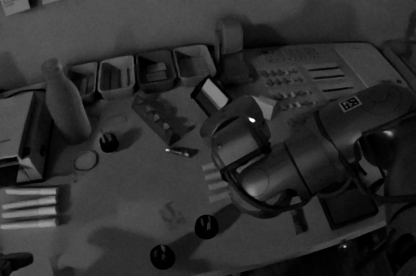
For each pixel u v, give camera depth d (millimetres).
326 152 247
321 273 1147
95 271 469
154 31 795
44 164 597
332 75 796
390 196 175
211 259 485
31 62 769
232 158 288
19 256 385
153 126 670
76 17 708
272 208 258
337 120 250
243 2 775
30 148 542
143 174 601
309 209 538
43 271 462
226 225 526
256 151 277
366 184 565
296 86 765
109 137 607
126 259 486
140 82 740
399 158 192
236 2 772
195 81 748
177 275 468
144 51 837
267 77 787
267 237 507
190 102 732
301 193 260
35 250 488
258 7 794
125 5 718
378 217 514
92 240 507
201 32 827
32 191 555
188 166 611
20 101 611
